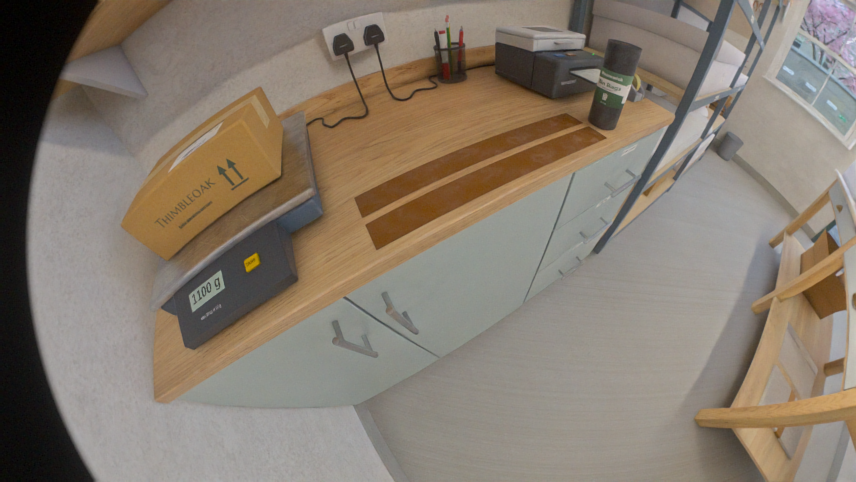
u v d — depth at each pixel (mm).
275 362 289
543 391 917
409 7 426
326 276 254
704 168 1770
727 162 1874
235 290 202
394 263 283
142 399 109
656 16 468
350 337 375
